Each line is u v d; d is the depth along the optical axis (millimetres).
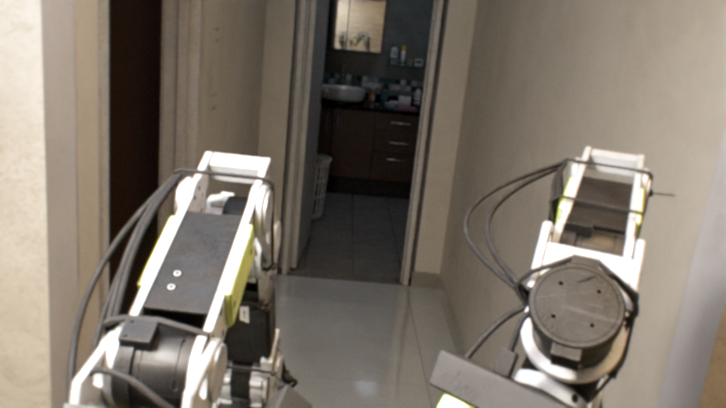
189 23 1995
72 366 487
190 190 602
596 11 1791
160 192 592
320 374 2844
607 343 432
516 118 2506
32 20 969
